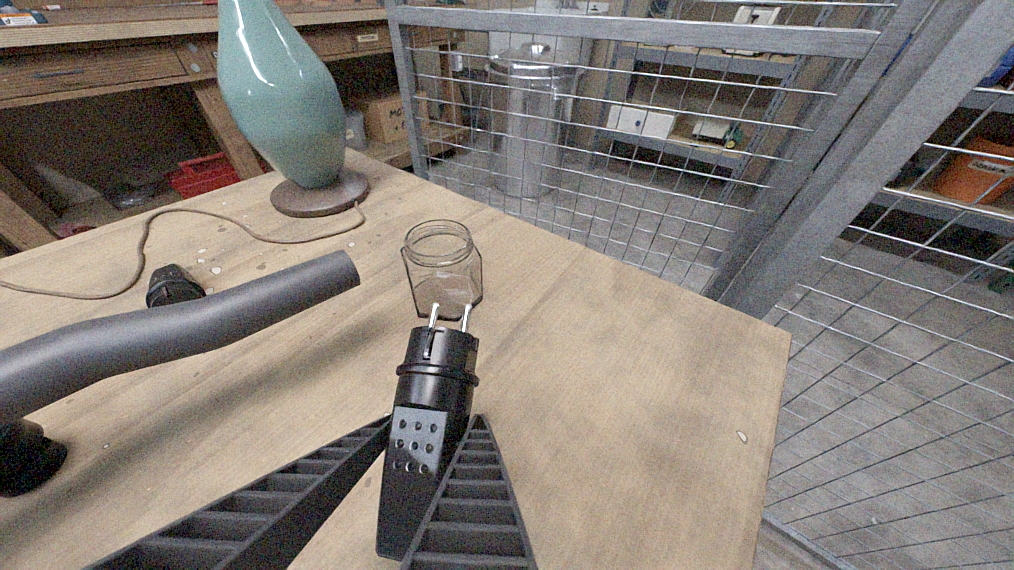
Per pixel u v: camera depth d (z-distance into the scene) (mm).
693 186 2203
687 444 237
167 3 1505
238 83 346
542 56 1569
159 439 235
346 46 1558
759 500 212
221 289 348
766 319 1339
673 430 244
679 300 344
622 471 223
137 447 231
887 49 427
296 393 262
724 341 305
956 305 1409
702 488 216
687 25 503
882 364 1186
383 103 2018
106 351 172
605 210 1961
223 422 245
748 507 209
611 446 235
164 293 288
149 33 1056
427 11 673
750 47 485
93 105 1485
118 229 428
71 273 364
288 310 217
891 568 772
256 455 228
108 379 270
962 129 1556
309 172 429
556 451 232
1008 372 1167
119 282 355
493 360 287
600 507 208
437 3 1865
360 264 381
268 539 81
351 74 2279
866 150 351
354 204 458
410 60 783
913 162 1469
